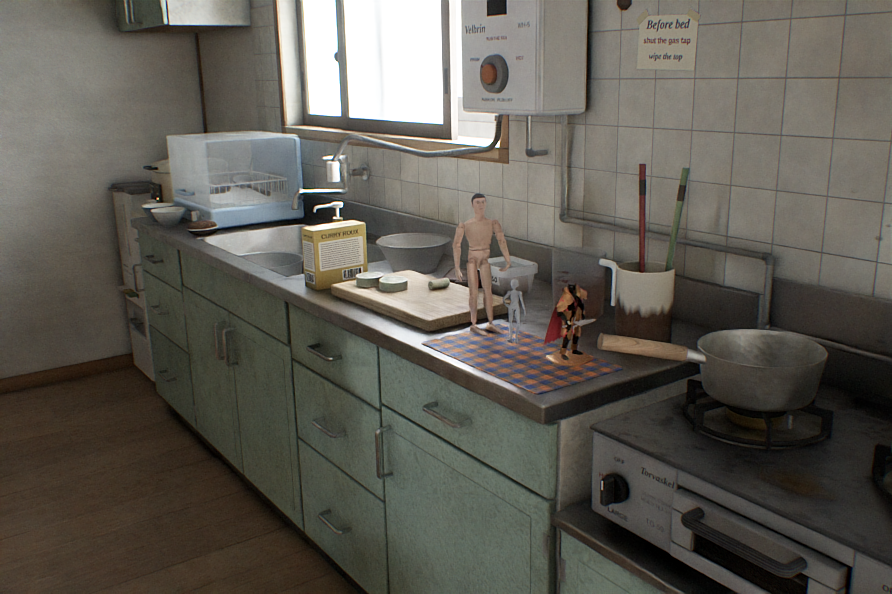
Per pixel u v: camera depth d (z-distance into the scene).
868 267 1.496
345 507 2.161
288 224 3.120
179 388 3.236
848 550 1.018
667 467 1.239
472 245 1.738
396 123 2.763
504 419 1.527
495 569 1.632
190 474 3.015
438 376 1.686
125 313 4.078
